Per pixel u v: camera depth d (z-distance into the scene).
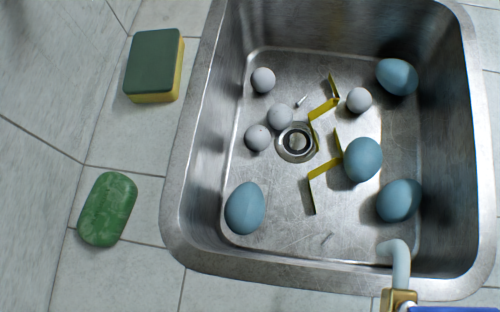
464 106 0.393
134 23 0.463
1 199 0.266
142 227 0.363
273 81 0.545
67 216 0.369
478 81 0.385
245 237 0.495
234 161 0.536
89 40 0.369
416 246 0.466
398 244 0.222
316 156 0.527
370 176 0.464
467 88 0.388
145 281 0.343
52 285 0.345
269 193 0.514
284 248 0.485
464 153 0.381
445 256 0.382
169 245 0.352
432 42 0.490
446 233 0.396
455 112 0.415
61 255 0.359
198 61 0.426
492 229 0.325
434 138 0.471
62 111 0.341
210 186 0.469
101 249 0.358
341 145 0.530
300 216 0.499
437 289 0.312
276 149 0.535
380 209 0.453
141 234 0.361
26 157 0.294
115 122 0.410
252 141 0.504
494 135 0.362
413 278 0.318
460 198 0.376
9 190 0.276
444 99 0.450
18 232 0.290
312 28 0.541
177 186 0.373
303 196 0.508
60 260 0.357
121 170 0.389
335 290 0.323
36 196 0.313
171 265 0.347
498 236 0.324
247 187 0.470
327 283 0.326
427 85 0.514
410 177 0.502
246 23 0.537
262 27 0.558
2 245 0.270
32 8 0.272
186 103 0.407
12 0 0.248
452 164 0.408
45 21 0.292
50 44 0.305
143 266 0.349
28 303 0.306
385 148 0.522
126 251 0.356
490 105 0.375
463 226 0.359
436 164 0.454
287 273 0.333
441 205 0.422
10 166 0.274
